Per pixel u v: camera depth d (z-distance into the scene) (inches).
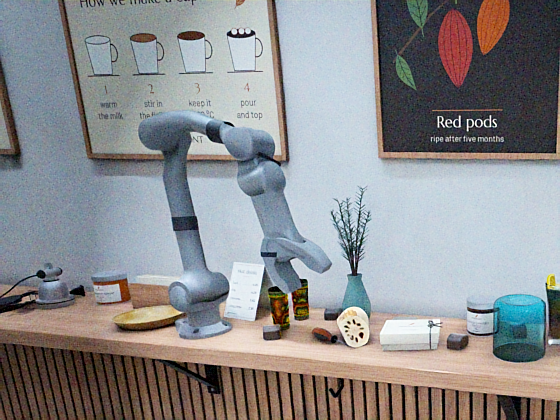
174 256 53.05
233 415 55.82
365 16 43.01
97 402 59.60
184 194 39.84
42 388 61.09
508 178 43.85
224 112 47.53
